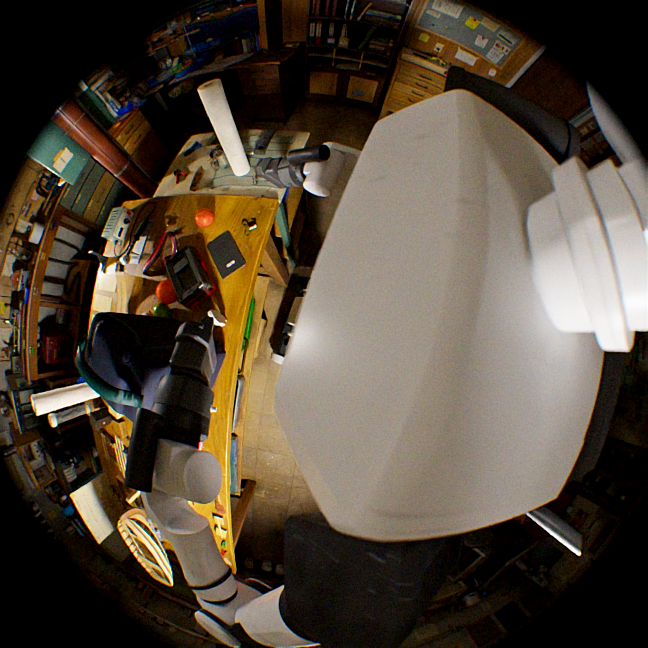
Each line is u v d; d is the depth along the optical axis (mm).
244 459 1314
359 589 50
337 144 327
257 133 573
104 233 422
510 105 61
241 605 87
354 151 332
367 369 54
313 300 75
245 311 563
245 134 568
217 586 98
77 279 877
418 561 53
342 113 1402
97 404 471
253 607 75
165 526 122
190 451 173
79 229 829
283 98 1025
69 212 492
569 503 889
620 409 700
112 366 204
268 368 1341
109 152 240
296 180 396
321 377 64
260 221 560
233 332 553
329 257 75
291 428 69
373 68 910
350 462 50
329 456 55
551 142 61
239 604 90
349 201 76
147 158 914
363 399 53
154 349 270
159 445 165
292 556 82
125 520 245
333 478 52
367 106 1337
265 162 405
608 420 58
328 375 62
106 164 269
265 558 1301
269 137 550
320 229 1378
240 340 567
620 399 721
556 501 1067
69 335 832
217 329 548
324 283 73
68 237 741
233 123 349
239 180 569
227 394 549
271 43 539
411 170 59
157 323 375
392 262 57
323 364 65
